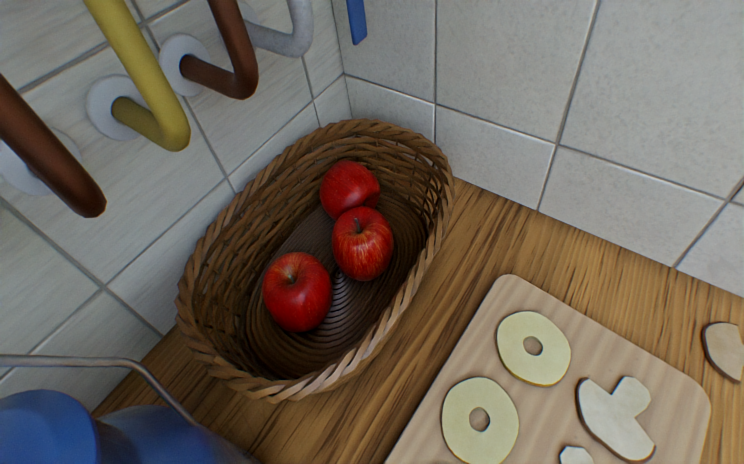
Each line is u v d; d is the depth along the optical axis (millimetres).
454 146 476
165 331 418
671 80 293
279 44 321
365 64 481
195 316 425
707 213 339
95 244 323
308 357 376
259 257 439
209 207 409
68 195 198
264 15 384
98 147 300
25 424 154
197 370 386
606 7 289
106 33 190
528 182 441
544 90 359
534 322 352
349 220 399
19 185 256
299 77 453
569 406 312
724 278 368
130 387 384
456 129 457
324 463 323
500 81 381
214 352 304
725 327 349
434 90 442
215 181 404
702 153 311
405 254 438
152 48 307
